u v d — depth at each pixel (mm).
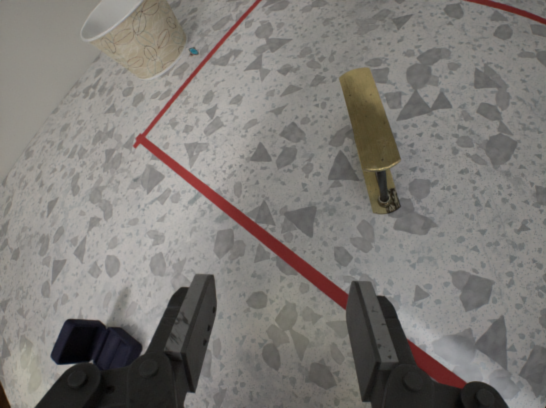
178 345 84
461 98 326
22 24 598
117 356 347
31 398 405
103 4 557
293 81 437
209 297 110
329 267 313
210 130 466
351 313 111
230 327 330
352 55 413
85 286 445
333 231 327
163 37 533
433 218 291
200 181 432
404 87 361
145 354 79
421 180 310
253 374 300
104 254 454
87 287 442
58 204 562
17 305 502
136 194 477
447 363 240
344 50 423
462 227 277
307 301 309
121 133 563
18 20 586
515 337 225
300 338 297
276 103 433
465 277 260
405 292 276
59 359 322
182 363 84
